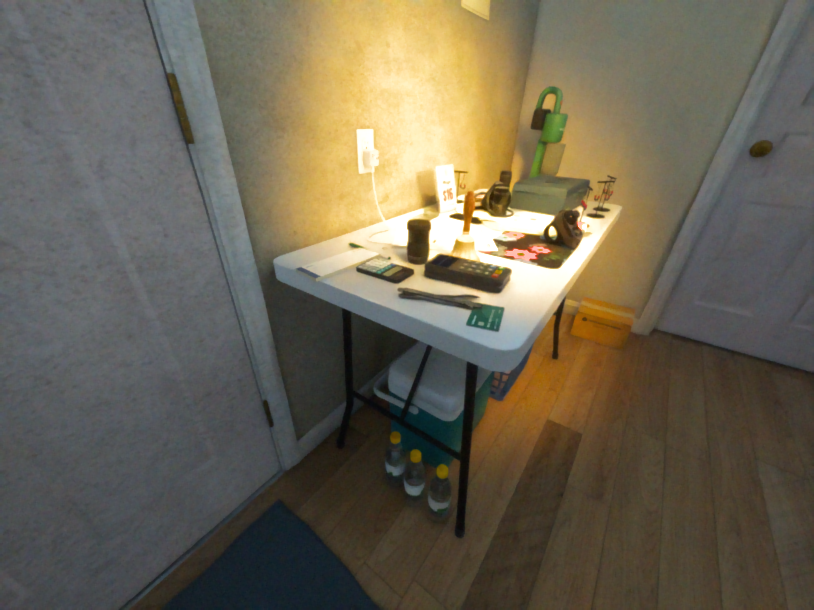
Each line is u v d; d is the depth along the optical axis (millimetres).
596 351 1707
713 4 1253
